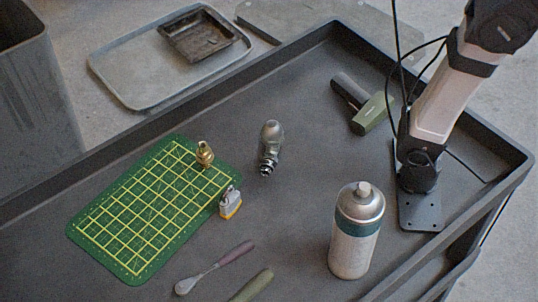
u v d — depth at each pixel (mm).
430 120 802
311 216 928
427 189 929
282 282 856
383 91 1102
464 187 958
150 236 907
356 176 976
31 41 1171
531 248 1828
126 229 916
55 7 2651
